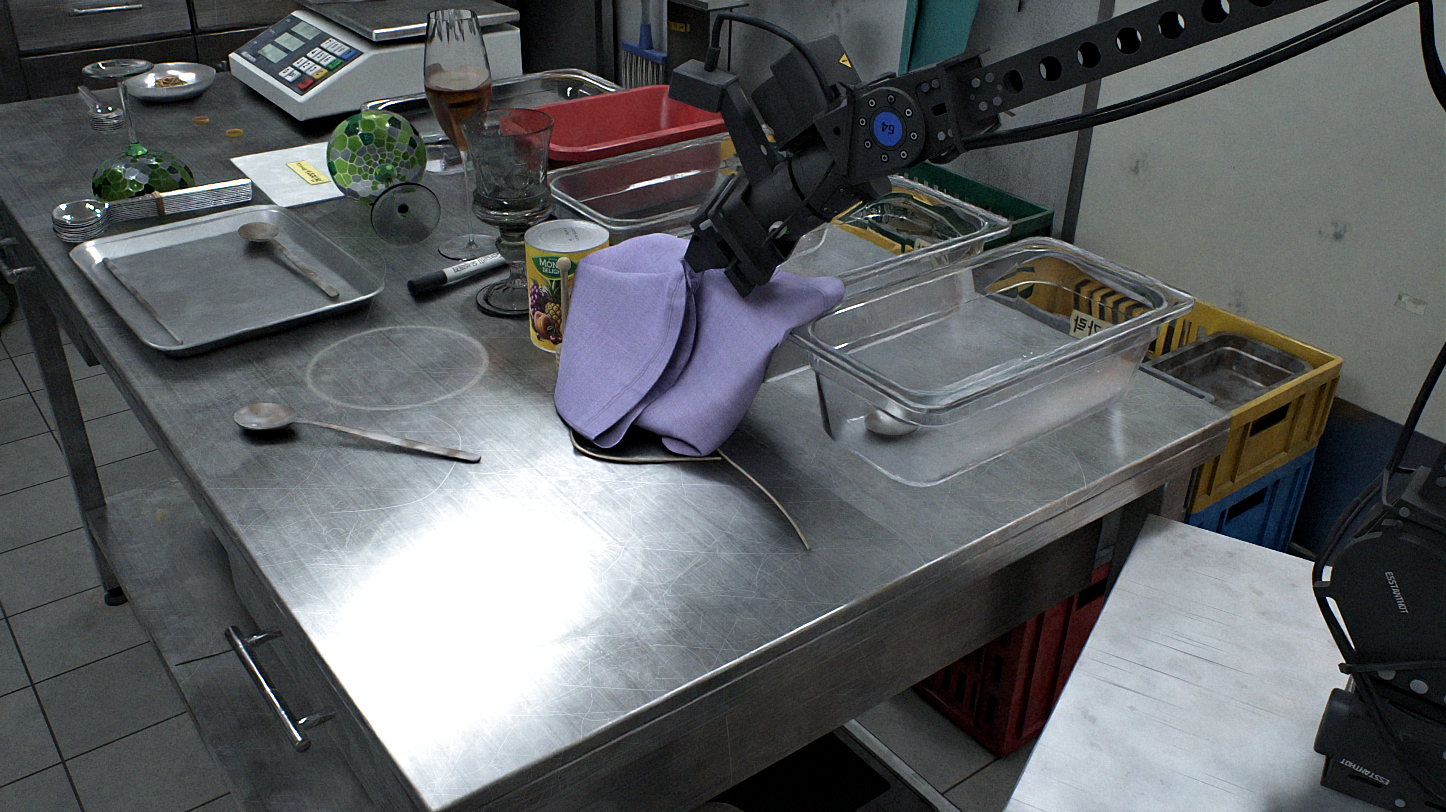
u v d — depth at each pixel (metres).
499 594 0.845
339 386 1.088
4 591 2.168
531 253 1.112
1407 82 1.877
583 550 0.890
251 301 1.229
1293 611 0.974
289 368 1.114
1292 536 2.261
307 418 1.040
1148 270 2.347
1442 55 1.827
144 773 1.817
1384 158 1.937
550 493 0.951
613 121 1.527
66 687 1.967
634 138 1.375
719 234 0.971
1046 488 0.970
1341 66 1.950
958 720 1.915
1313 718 0.872
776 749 0.979
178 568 1.910
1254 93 2.077
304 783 1.545
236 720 1.636
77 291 1.244
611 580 0.861
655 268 1.081
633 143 1.371
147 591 1.861
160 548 1.953
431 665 0.783
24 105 1.768
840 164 0.897
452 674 0.777
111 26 2.812
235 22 2.969
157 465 2.520
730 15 0.929
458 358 1.136
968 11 2.457
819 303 0.988
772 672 0.819
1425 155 1.887
